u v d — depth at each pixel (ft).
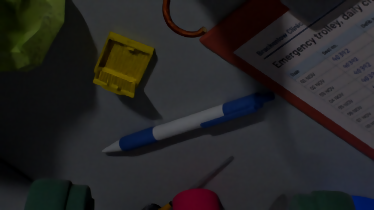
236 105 1.972
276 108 1.991
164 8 1.288
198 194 2.215
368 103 1.898
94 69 1.994
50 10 1.777
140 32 1.910
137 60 1.967
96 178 2.318
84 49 1.983
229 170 2.181
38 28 1.754
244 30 1.826
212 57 1.919
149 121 2.112
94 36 1.948
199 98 2.019
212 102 2.020
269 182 2.182
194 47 1.909
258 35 1.826
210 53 1.912
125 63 1.985
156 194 2.313
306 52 1.831
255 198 2.239
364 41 1.777
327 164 2.090
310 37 1.800
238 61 1.892
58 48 1.998
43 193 0.559
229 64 1.923
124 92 1.904
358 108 1.915
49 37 1.783
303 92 1.915
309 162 2.098
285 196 2.152
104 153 2.236
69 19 1.926
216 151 2.140
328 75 1.864
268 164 2.134
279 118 2.012
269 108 1.995
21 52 1.729
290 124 2.018
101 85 1.897
